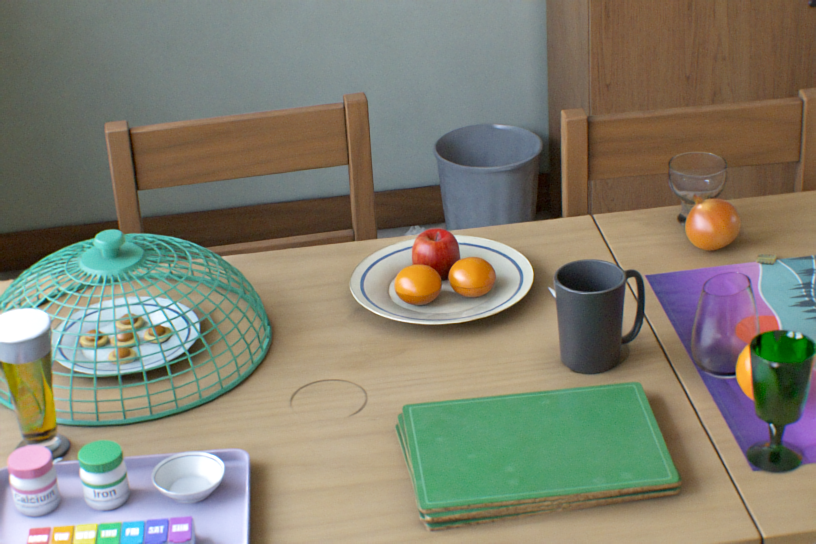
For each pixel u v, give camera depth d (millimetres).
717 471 1956
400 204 4169
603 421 2016
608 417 2023
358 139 2667
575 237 2482
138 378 2204
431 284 2292
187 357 2126
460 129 4012
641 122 2559
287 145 2659
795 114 2579
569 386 2133
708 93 3656
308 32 3945
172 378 2199
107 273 2177
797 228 2471
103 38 3882
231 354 2245
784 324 2234
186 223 4113
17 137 3963
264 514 1931
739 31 3599
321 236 2748
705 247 2403
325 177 4121
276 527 1909
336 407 2119
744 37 3607
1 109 3926
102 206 4074
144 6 3861
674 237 2466
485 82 4064
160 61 3927
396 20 3961
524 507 1895
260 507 1944
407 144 4111
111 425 2108
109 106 3960
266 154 2660
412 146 4115
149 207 4093
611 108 3641
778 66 3649
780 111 2574
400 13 3955
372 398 2133
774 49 3629
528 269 2361
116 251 2199
